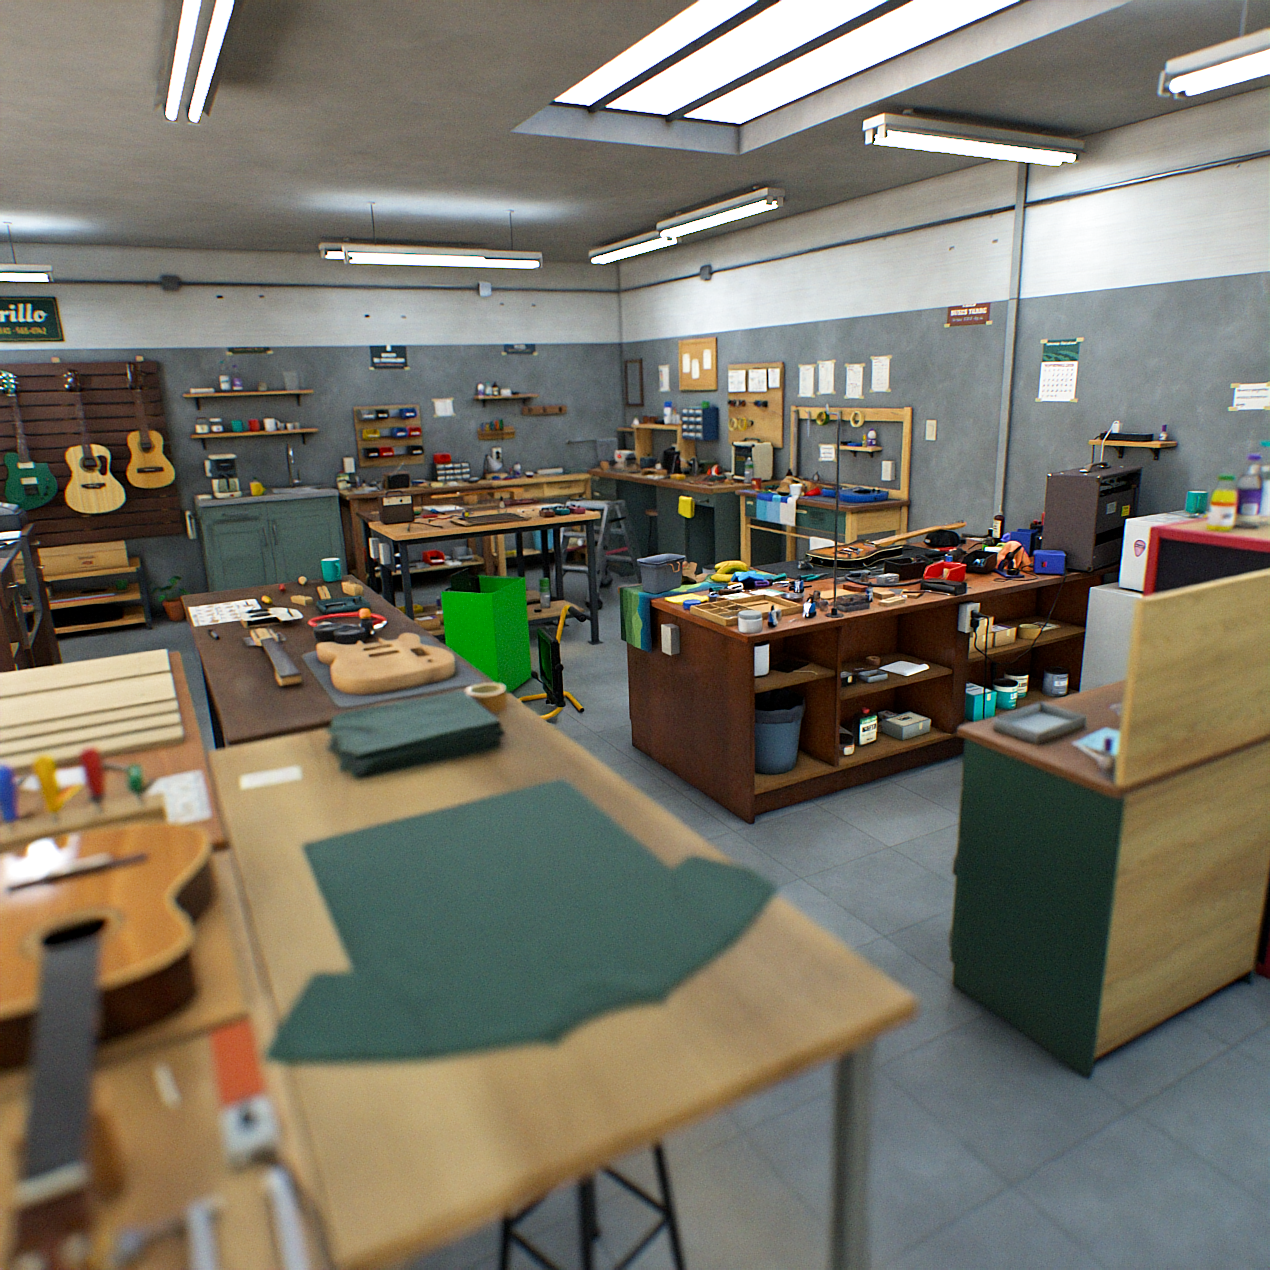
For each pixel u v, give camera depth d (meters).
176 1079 1.114
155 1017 1.176
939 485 5.491
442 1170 0.972
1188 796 2.144
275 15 2.653
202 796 1.897
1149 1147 2.004
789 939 1.350
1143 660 1.935
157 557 7.131
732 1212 1.882
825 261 6.045
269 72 3.123
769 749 3.572
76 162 4.223
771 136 4.268
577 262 8.240
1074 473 4.078
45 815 1.783
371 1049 1.146
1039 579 3.993
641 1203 1.909
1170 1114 2.091
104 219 5.588
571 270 8.230
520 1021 1.189
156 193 4.922
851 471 6.143
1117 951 2.142
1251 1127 2.048
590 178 4.910
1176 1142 2.015
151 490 6.978
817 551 4.509
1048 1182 1.927
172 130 3.765
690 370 7.642
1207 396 4.061
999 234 4.858
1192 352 4.088
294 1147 1.008
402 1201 0.937
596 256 7.373
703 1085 1.077
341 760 2.039
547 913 1.429
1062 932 2.199
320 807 1.830
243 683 2.630
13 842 1.592
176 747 2.167
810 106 4.014
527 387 8.271
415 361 7.748
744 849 3.327
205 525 6.828
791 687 3.828
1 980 1.140
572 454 8.625
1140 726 1.984
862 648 4.057
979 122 4.055
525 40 2.910
